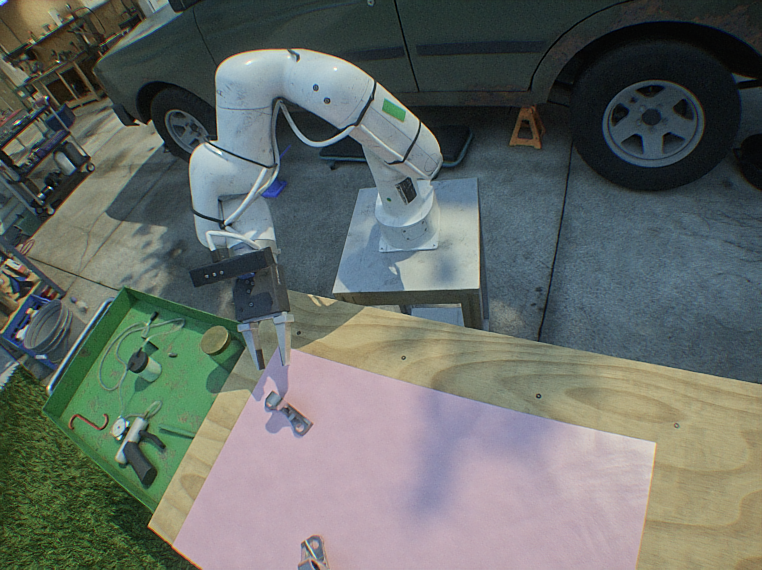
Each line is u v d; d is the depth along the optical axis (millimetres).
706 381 471
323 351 685
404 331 666
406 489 513
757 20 901
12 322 2017
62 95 6633
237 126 511
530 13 1203
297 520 522
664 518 395
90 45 5593
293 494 546
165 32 1854
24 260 2173
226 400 676
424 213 801
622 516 413
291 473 567
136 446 860
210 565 505
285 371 680
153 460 853
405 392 599
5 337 1978
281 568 484
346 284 844
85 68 6191
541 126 2050
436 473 515
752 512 364
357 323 701
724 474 397
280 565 487
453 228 858
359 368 646
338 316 721
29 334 1751
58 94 6553
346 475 545
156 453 862
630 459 450
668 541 378
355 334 688
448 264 803
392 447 554
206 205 559
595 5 1082
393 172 721
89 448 898
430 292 784
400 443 554
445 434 545
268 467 581
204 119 2363
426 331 654
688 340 1221
